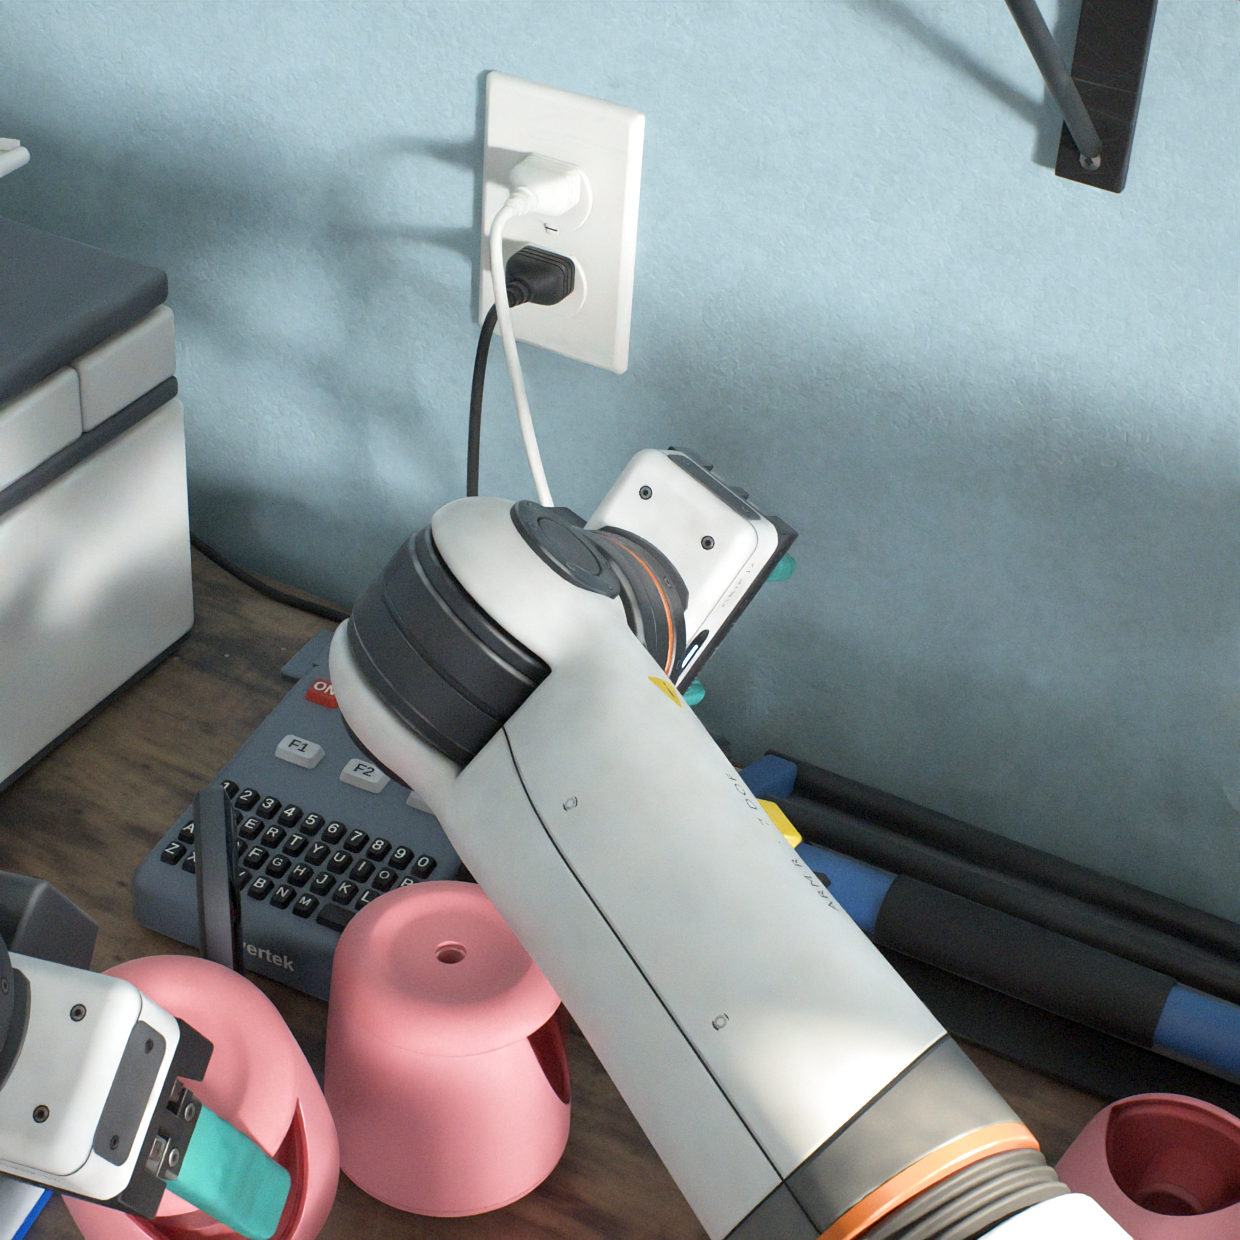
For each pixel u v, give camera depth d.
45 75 1.031
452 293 0.975
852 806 0.913
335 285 1.005
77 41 1.011
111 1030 0.532
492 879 0.590
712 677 1.007
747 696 1.002
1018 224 0.828
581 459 0.984
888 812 0.907
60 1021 0.535
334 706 0.944
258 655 1.037
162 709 1.001
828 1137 0.515
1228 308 0.802
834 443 0.915
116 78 1.011
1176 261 0.803
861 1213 0.505
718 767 0.586
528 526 0.616
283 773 0.915
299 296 1.019
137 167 1.030
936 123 0.824
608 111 0.886
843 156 0.850
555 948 0.571
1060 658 0.910
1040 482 0.876
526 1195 0.795
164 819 0.943
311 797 0.905
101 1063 0.529
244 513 1.104
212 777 0.967
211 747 0.982
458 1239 0.777
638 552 0.699
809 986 0.537
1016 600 0.908
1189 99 0.771
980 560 0.907
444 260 0.968
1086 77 0.779
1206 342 0.813
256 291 1.031
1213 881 0.925
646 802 0.568
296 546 1.097
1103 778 0.928
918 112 0.826
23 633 0.916
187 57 0.984
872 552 0.932
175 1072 0.558
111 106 1.020
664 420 0.952
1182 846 0.924
